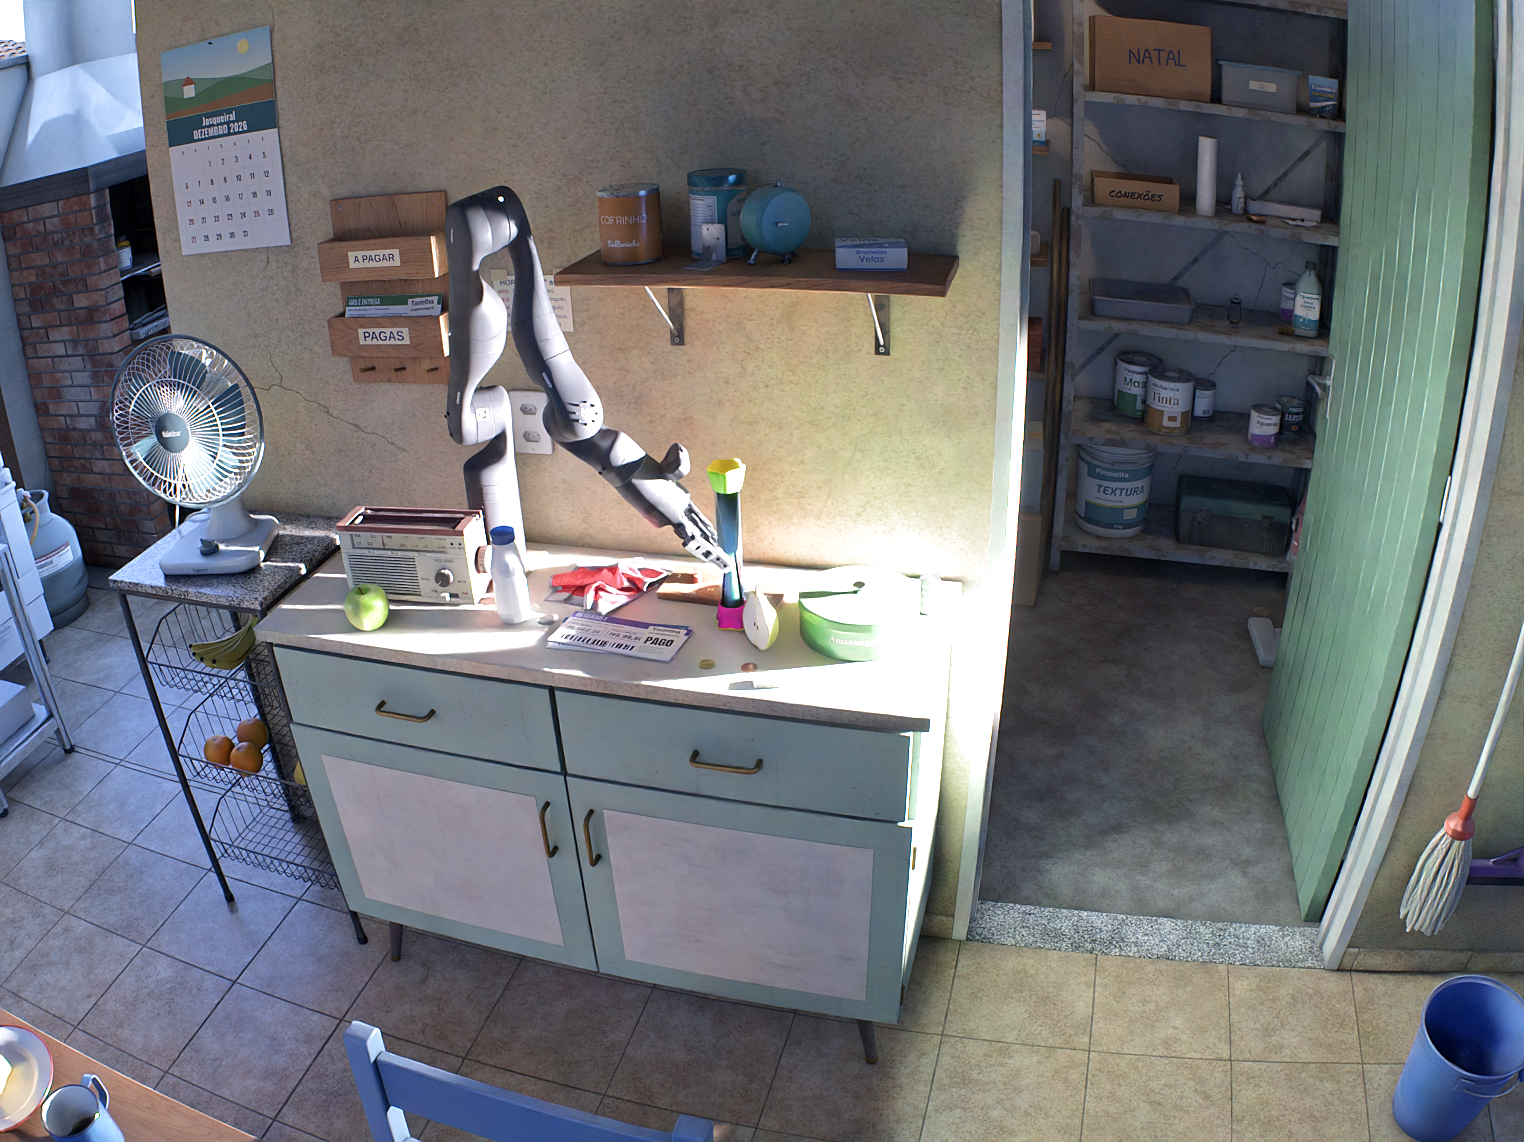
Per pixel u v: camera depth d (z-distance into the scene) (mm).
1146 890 2403
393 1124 1083
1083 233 3576
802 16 1559
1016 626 3460
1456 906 1952
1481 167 1456
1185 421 3481
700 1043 2102
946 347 1751
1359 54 1992
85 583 3731
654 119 1697
